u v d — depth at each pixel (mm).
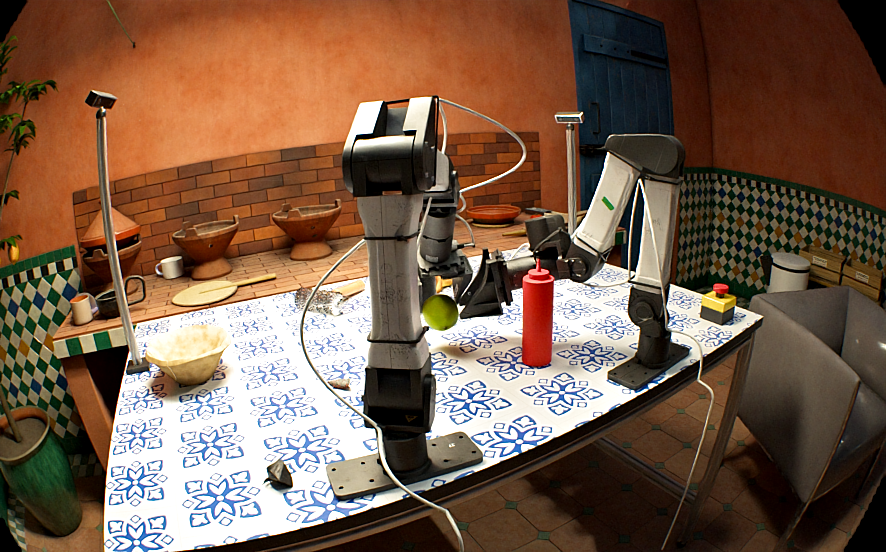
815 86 2100
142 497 500
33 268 1444
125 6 1360
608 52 2535
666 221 709
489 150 2333
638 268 761
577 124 2555
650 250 740
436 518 1523
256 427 697
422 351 561
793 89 2326
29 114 1252
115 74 1453
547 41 2339
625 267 3023
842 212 2180
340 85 1937
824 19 1642
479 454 607
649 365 778
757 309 1306
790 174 2599
